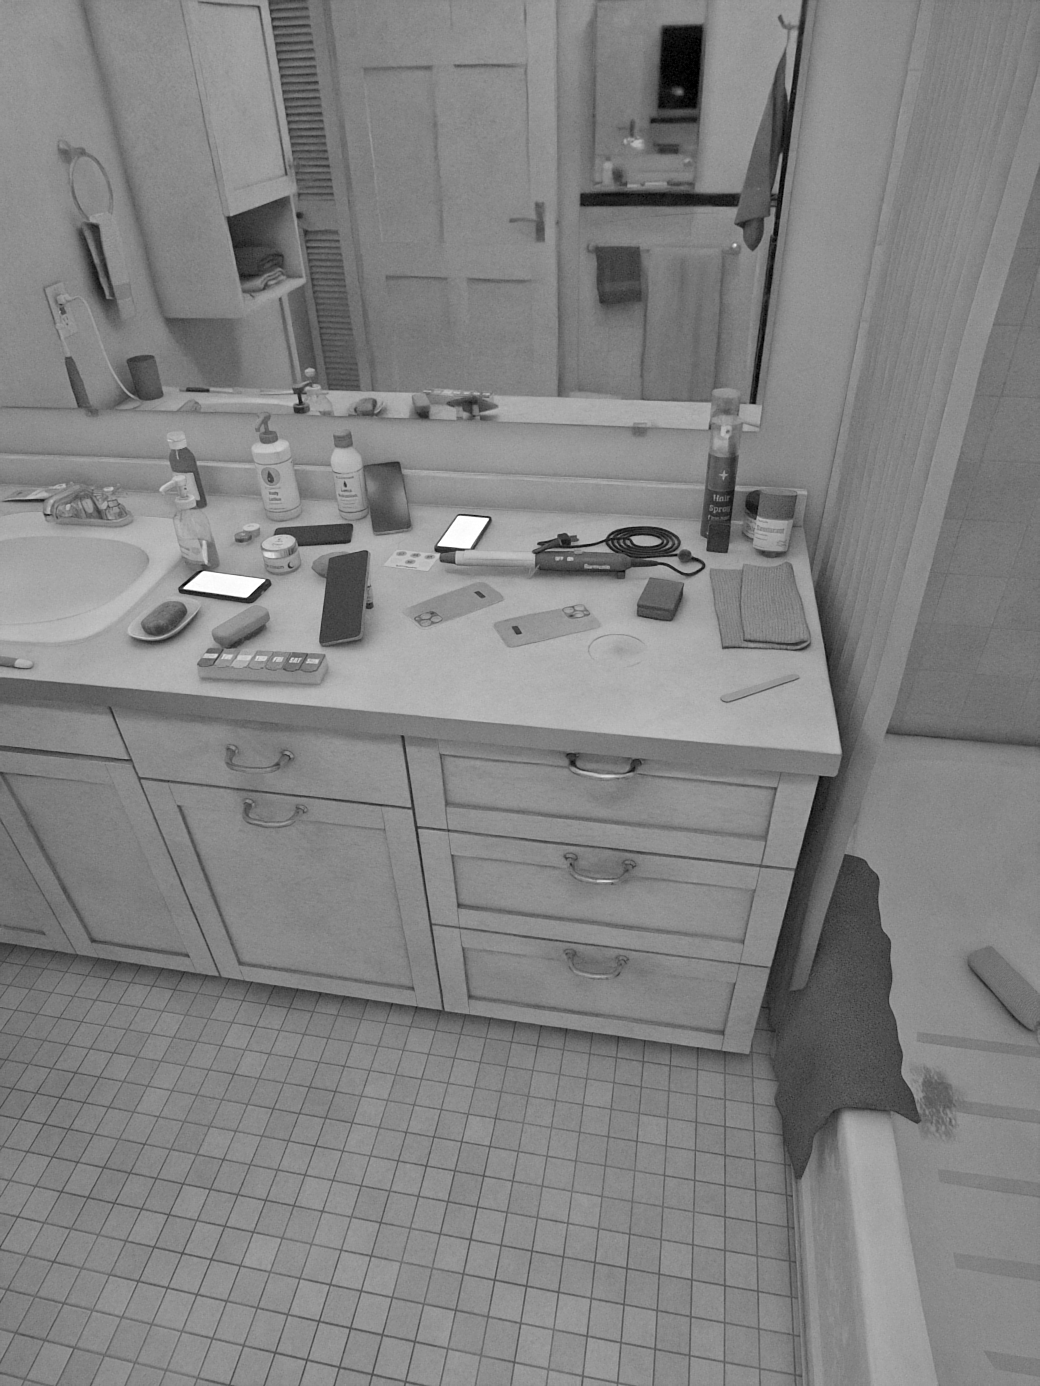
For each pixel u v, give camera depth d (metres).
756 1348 1.288
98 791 1.437
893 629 1.010
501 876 1.386
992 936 1.786
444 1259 1.398
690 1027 1.550
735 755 1.109
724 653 1.262
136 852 1.524
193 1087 1.645
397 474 1.646
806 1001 1.369
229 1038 1.726
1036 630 1.635
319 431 1.654
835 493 1.543
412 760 1.251
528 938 1.461
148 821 1.450
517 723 1.145
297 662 1.227
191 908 1.588
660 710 1.159
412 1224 1.442
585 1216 1.446
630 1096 1.612
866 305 1.349
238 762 1.319
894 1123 1.484
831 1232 1.234
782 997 1.572
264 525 1.642
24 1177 1.513
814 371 1.431
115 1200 1.480
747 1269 1.374
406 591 1.428
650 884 1.335
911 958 1.753
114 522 1.624
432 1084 1.640
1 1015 1.776
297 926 1.574
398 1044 1.708
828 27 1.154
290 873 1.480
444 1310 1.340
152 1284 1.375
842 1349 1.113
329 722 1.200
